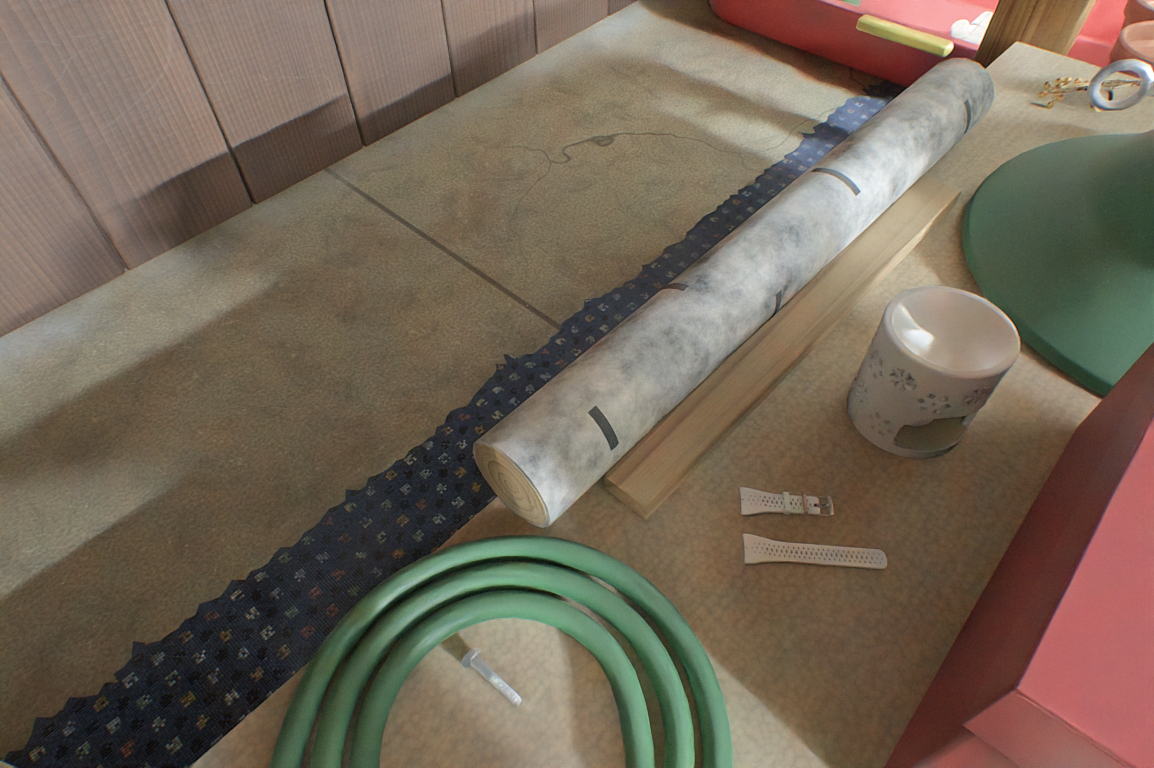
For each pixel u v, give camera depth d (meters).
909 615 0.455
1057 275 0.585
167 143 0.911
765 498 0.504
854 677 0.432
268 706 0.429
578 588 0.453
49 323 0.907
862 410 0.527
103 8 0.792
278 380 0.844
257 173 1.020
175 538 0.721
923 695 0.426
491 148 1.123
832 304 0.596
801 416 0.550
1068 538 0.309
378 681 0.421
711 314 0.525
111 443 0.794
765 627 0.452
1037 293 0.588
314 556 0.702
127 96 0.852
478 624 0.456
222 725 0.610
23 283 0.878
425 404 0.818
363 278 0.948
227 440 0.793
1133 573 0.268
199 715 0.615
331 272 0.956
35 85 0.784
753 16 1.280
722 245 0.573
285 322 0.901
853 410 0.540
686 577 0.473
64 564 0.707
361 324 0.897
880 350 0.490
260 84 0.957
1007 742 0.267
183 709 0.618
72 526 0.732
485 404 0.811
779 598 0.463
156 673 0.637
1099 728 0.237
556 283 0.935
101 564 0.706
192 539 0.720
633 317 0.528
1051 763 0.257
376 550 0.704
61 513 0.742
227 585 0.690
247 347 0.877
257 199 1.041
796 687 0.429
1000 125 0.780
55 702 0.629
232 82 0.930
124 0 0.802
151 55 0.848
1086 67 0.846
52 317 0.914
